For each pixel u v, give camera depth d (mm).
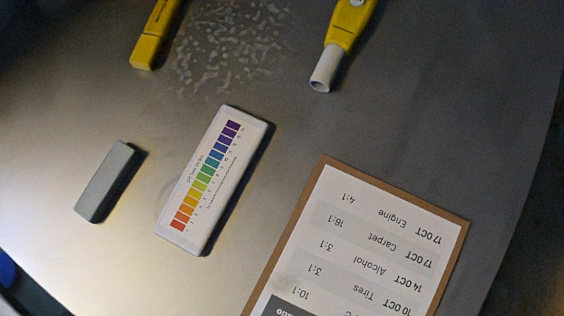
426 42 438
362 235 375
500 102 412
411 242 370
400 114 413
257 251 379
